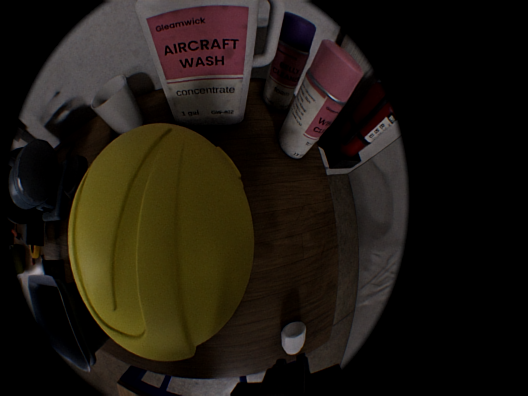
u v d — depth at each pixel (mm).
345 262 921
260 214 223
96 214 59
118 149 78
